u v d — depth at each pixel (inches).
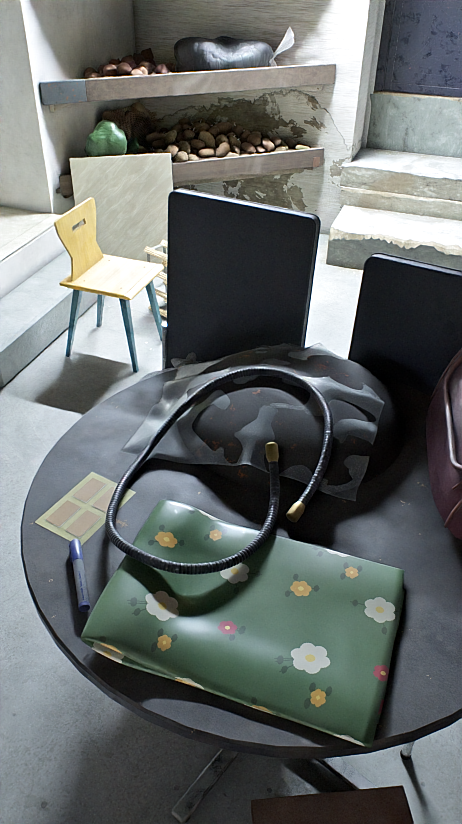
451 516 41.97
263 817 53.55
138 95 125.60
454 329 54.18
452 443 43.16
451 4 135.18
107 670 35.94
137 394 55.93
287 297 66.03
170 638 36.59
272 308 67.32
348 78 137.40
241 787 59.42
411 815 53.82
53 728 63.39
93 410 54.11
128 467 48.76
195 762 61.08
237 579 40.53
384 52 143.81
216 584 40.23
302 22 134.42
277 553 42.15
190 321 72.62
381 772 60.61
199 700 34.67
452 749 62.35
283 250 63.94
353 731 33.09
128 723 63.88
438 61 141.55
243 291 67.92
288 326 67.47
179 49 129.11
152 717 34.20
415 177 143.39
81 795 58.70
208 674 35.37
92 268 109.66
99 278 106.82
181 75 126.38
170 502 44.37
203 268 68.82
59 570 41.23
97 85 122.04
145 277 107.43
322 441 47.65
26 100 119.70
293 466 46.66
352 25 131.80
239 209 64.14
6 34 114.02
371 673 35.50
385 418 50.63
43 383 108.19
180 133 144.10
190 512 43.72
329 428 47.57
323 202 153.80
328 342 119.46
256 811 53.89
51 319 115.75
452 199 143.47
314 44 135.94
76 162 127.83
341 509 45.70
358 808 54.18
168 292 72.29
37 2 113.94
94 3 129.81
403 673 36.05
